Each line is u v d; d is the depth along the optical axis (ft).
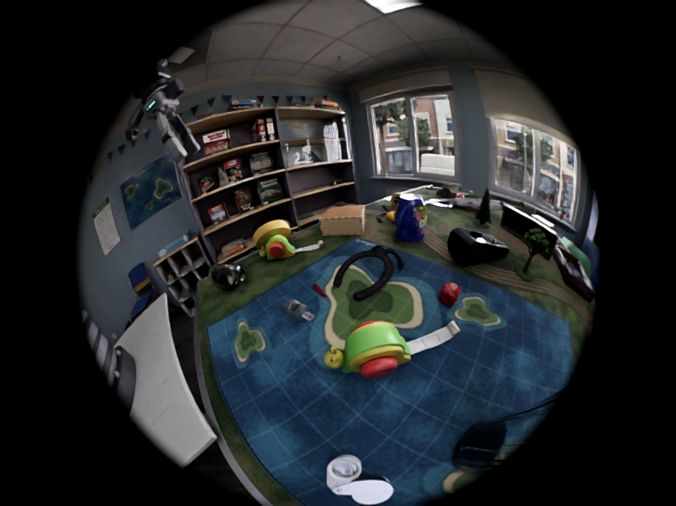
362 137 7.488
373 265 1.139
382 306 0.810
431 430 0.241
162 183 2.752
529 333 0.335
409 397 0.388
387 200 2.822
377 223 1.851
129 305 2.202
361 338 0.469
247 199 4.929
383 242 1.430
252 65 2.162
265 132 4.019
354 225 1.581
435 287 0.847
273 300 0.944
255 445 0.222
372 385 0.466
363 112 6.435
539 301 0.429
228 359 0.573
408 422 0.301
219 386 0.428
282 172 5.294
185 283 3.770
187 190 3.026
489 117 2.267
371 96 5.228
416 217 1.218
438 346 0.539
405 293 0.857
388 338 0.447
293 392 0.460
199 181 3.508
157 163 2.266
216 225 4.396
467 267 0.938
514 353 0.317
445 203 2.428
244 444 0.215
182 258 4.170
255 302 0.937
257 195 5.691
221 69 1.569
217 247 5.184
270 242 1.319
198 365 0.505
